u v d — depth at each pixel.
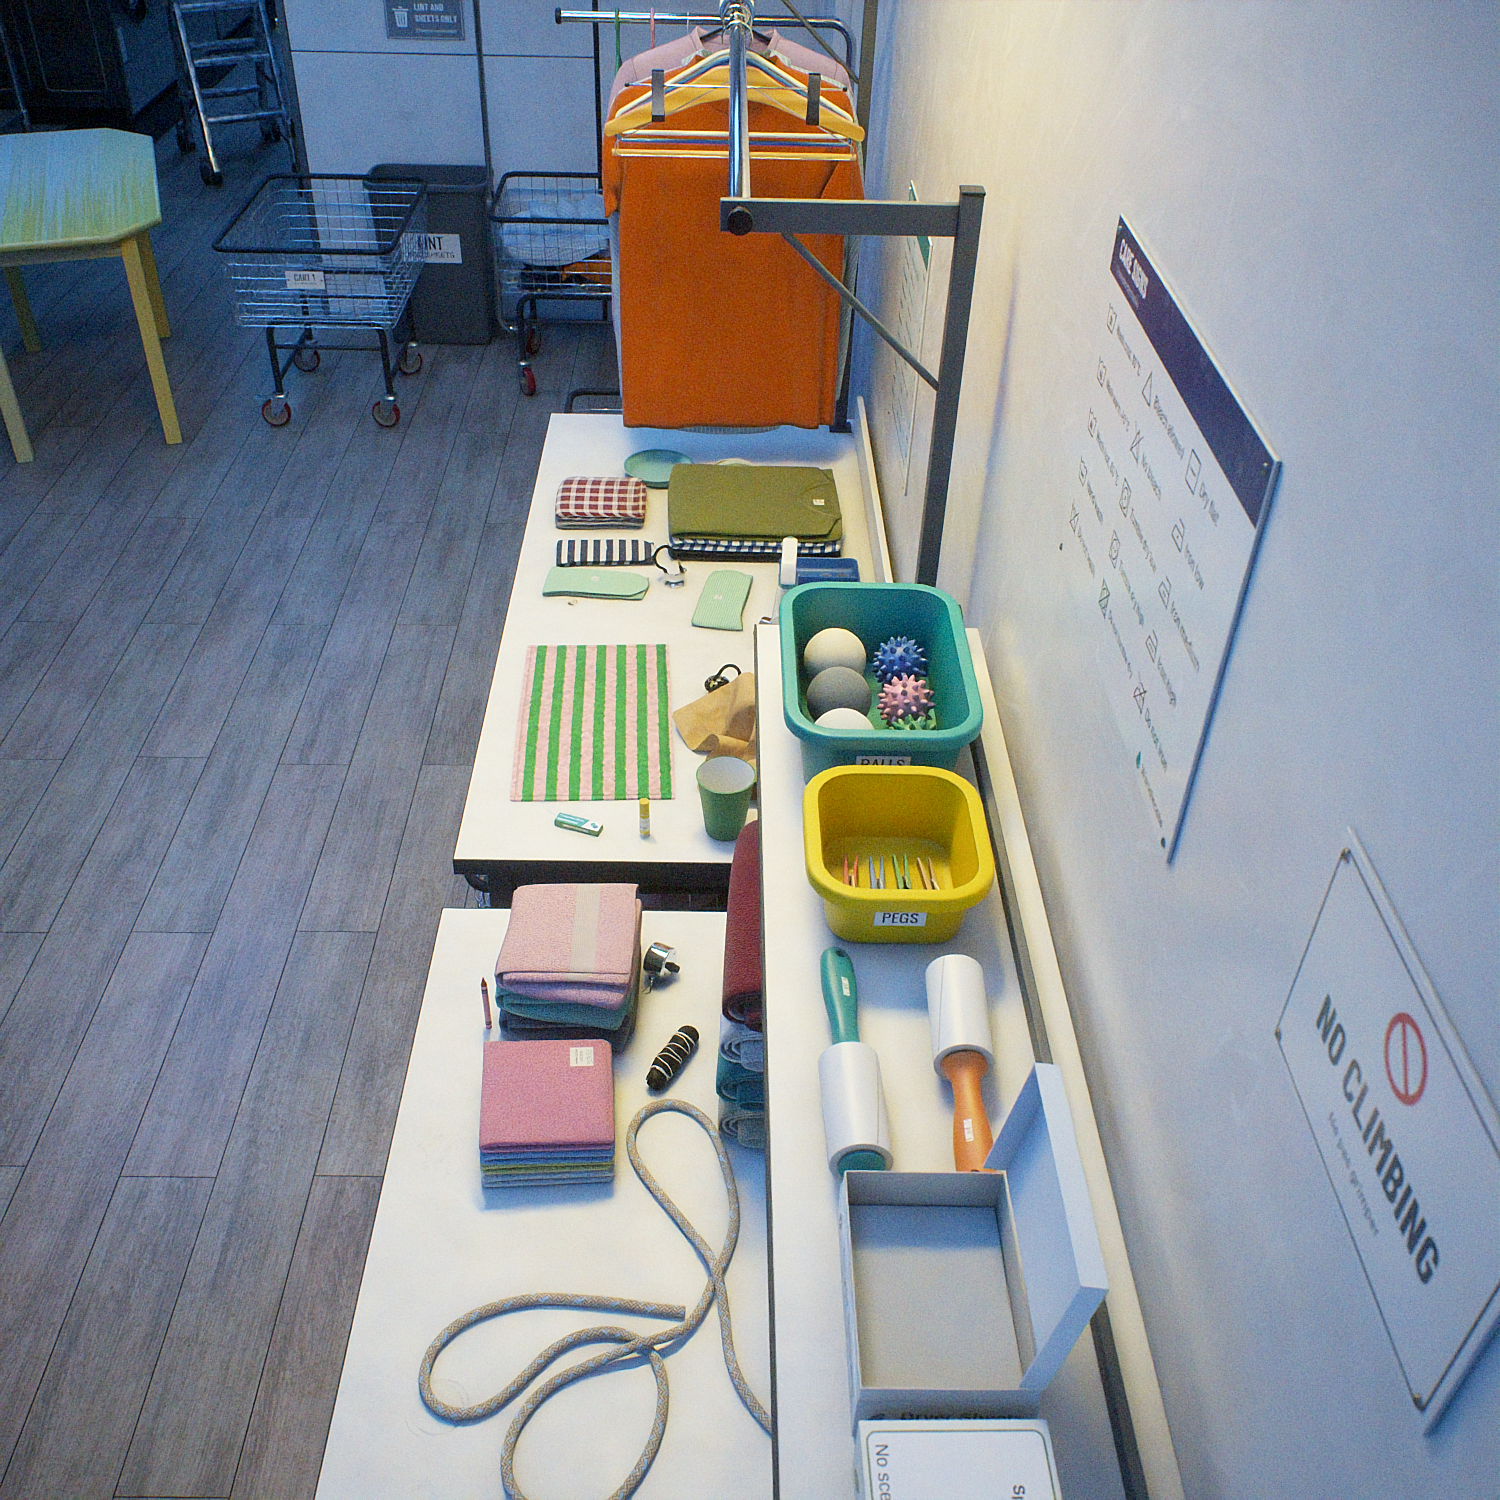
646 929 2.060
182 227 6.710
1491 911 0.626
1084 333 1.335
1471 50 0.653
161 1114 2.842
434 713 3.867
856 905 1.290
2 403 4.768
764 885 1.411
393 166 5.517
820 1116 1.199
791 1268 1.090
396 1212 1.695
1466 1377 0.641
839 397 3.252
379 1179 2.738
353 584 4.354
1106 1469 0.979
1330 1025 0.775
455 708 3.886
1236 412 0.928
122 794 3.582
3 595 4.266
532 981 1.816
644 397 3.008
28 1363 2.442
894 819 1.449
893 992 1.307
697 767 2.345
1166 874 1.071
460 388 5.430
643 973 1.995
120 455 4.959
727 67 2.443
